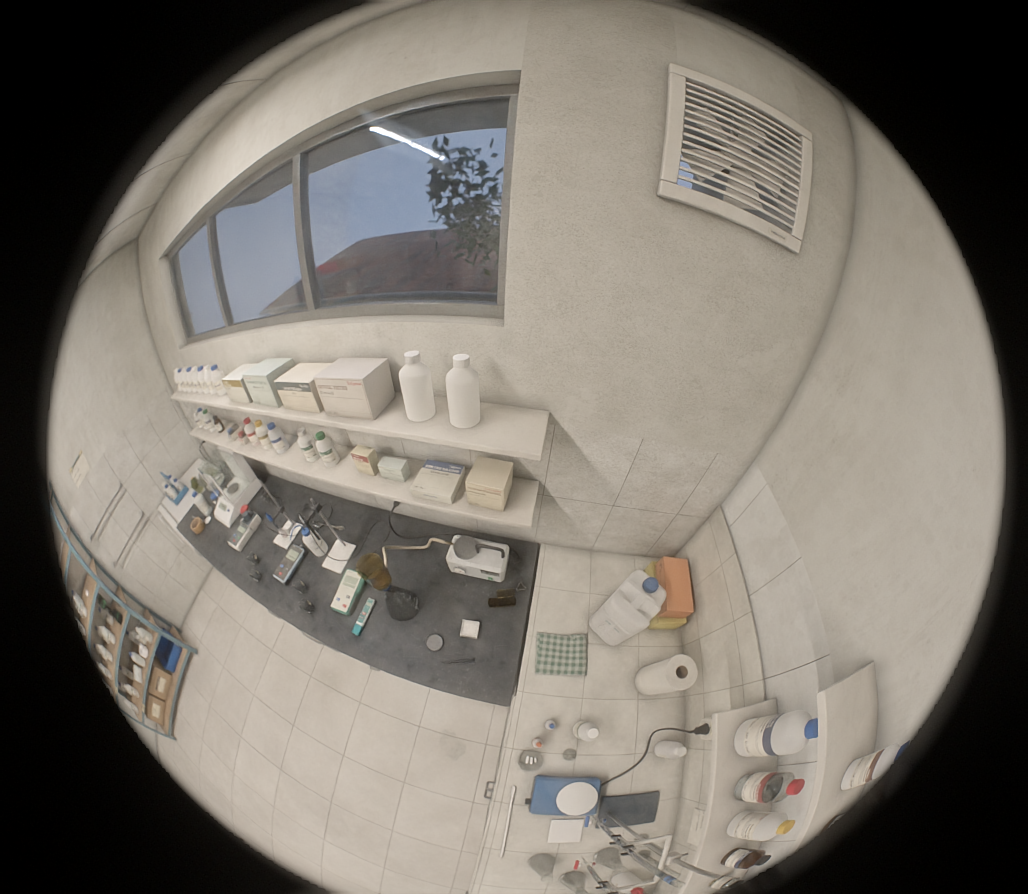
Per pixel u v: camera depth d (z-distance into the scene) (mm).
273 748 636
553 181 376
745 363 534
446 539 1136
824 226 255
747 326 478
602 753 549
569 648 828
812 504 446
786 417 573
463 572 967
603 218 411
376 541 1085
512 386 697
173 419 1037
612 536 1056
